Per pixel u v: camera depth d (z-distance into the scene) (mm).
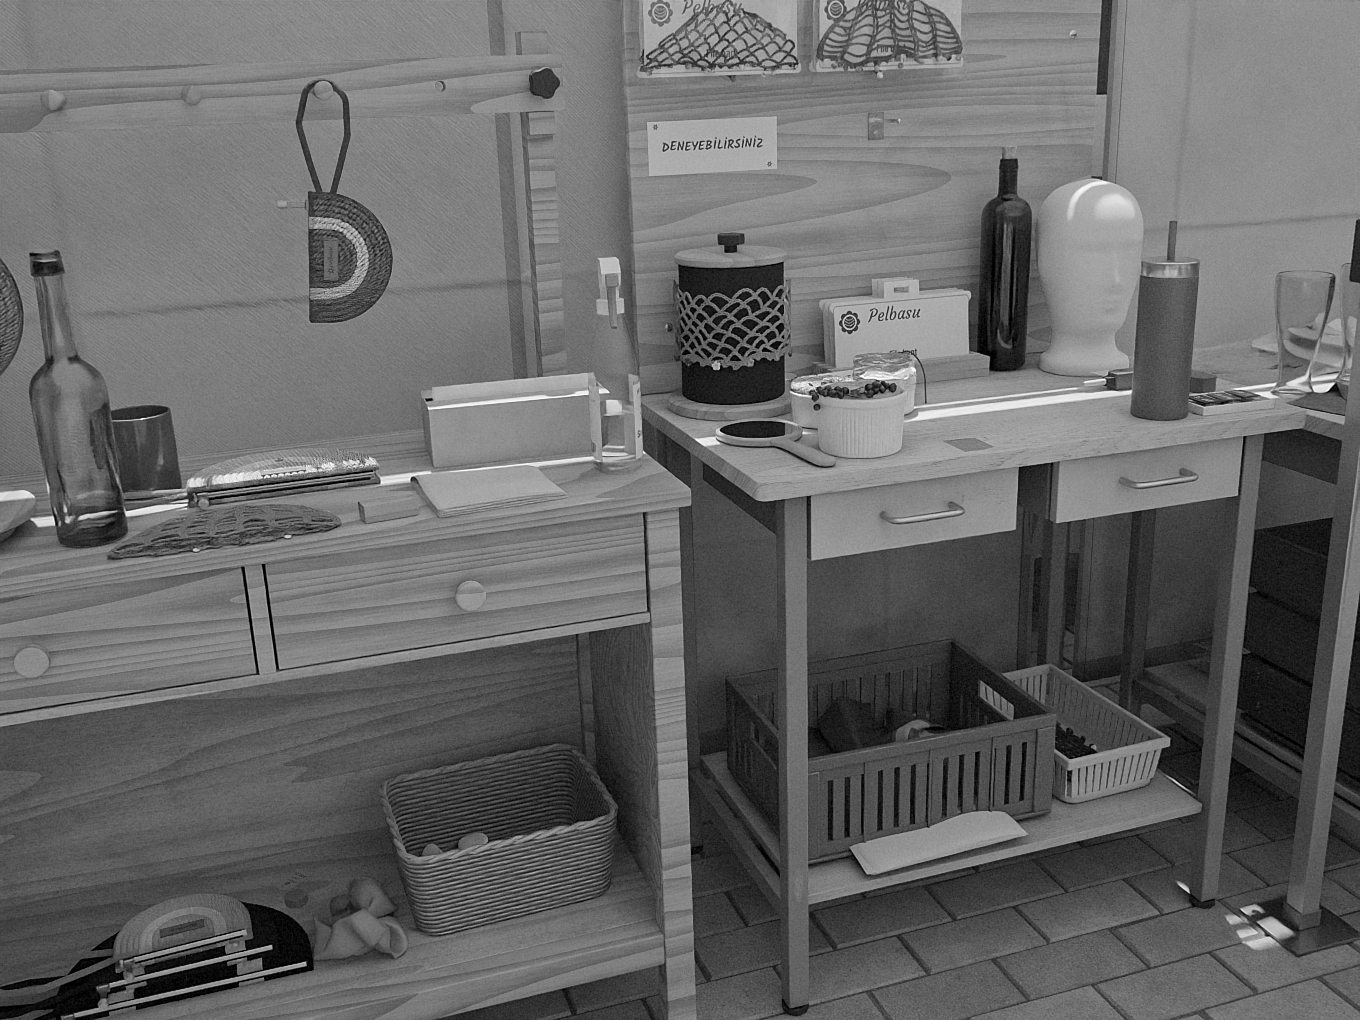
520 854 1722
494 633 1525
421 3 1848
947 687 2191
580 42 1931
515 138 1939
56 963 1704
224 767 1875
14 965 1703
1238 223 2386
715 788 2421
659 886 1707
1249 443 1802
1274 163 2375
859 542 1648
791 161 1979
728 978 1905
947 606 2415
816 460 1600
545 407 1677
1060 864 2151
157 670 1413
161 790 1855
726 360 1817
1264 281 2438
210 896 1712
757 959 1944
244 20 1784
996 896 2074
